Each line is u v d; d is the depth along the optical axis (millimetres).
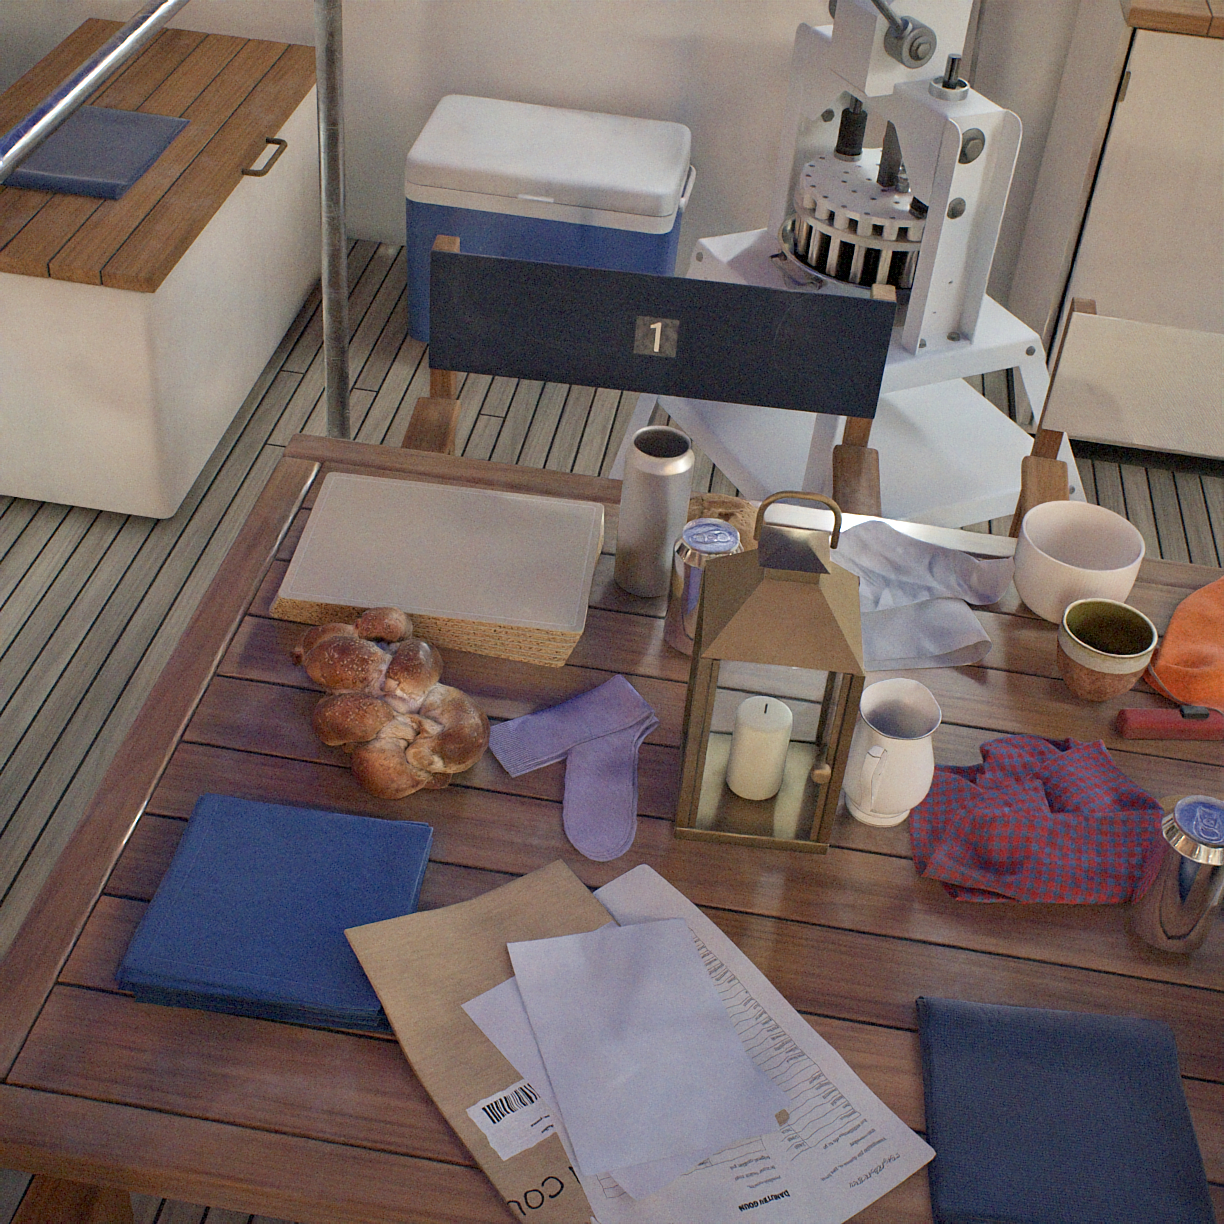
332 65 2327
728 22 3482
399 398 3383
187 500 3063
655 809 1485
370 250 3865
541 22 3541
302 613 1638
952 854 1455
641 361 2084
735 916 1396
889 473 2697
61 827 2425
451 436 2088
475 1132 1215
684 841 1458
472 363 2110
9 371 2821
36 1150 1185
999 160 2375
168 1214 1968
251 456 3187
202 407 3031
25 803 2456
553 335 2075
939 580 1753
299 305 3549
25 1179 1990
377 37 3613
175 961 1292
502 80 3628
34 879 2347
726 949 1367
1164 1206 1205
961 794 1506
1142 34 2817
